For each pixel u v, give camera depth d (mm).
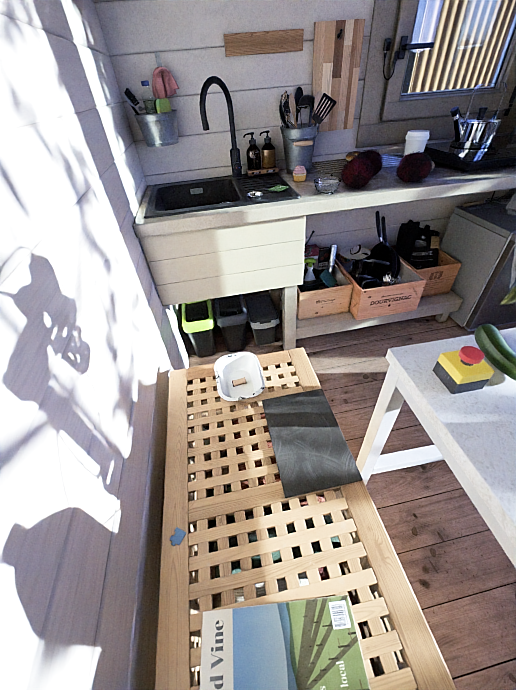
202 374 1030
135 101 1178
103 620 455
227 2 1107
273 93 1313
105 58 1074
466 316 1783
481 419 537
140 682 532
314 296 1639
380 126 1462
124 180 1050
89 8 975
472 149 1295
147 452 792
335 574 596
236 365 1023
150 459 806
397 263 1747
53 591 366
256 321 1704
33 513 356
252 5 1124
